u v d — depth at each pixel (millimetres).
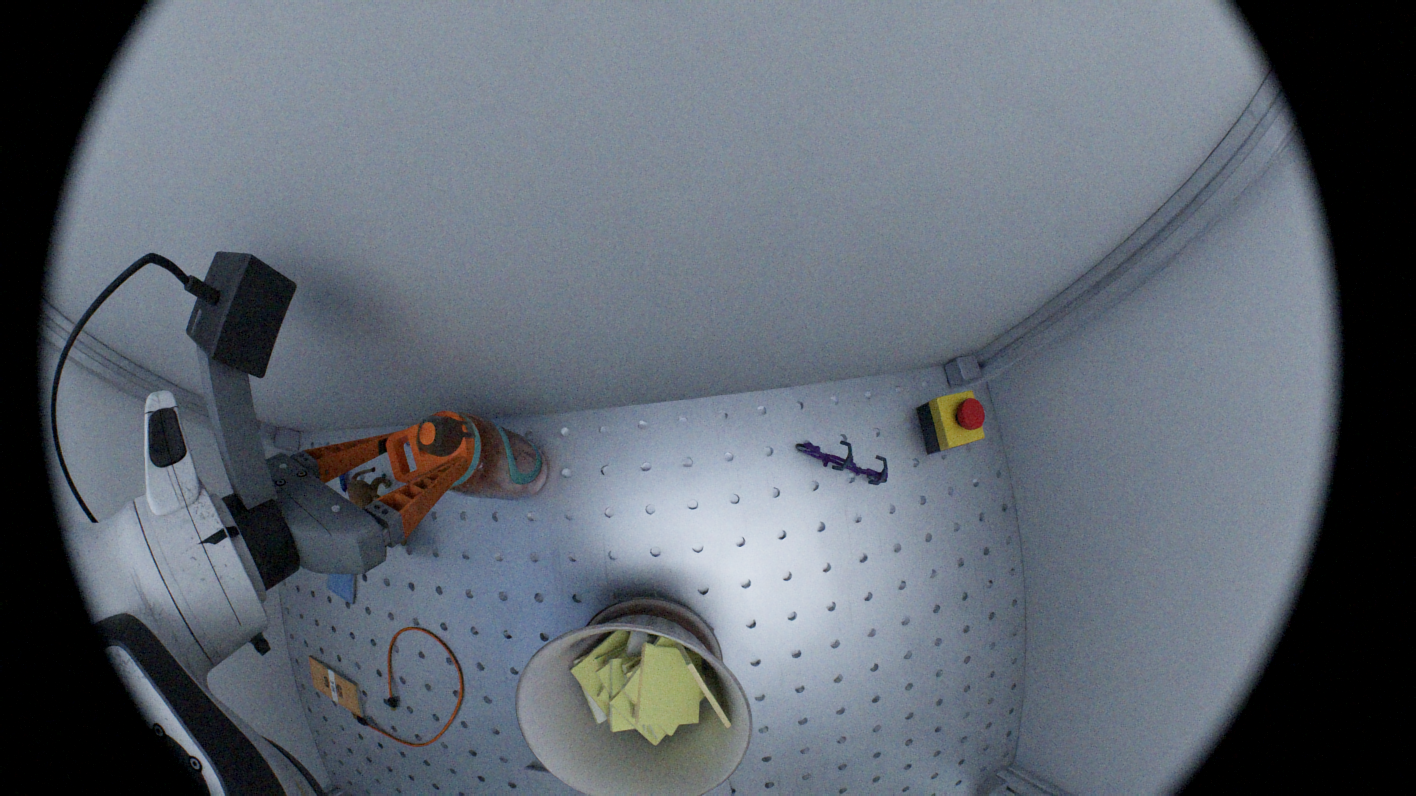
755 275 234
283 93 61
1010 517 409
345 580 361
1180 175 103
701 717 272
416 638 349
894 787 261
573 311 247
